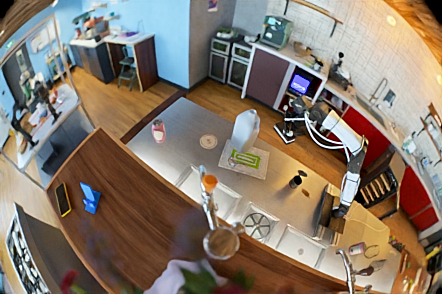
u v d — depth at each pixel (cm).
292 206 81.1
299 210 80.1
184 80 236.6
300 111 62.1
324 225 71.3
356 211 80.4
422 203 117.2
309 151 217.1
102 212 52.6
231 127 104.4
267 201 81.7
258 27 211.1
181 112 107.5
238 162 91.5
